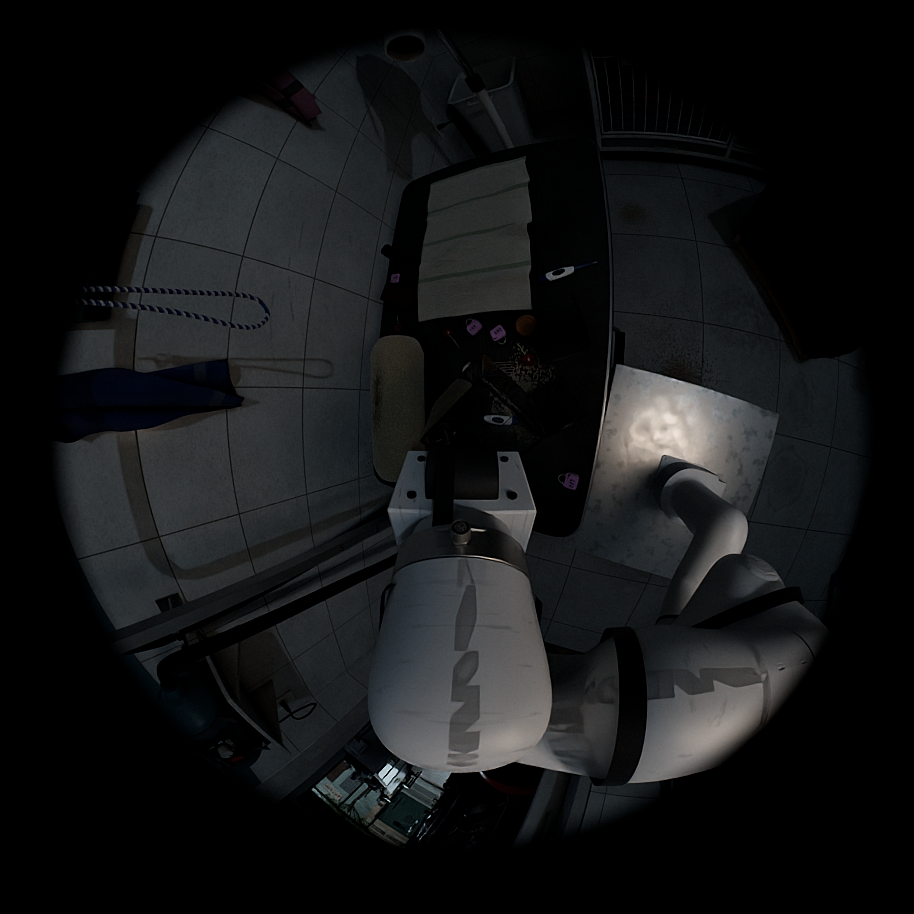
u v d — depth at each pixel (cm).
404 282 60.2
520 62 41.8
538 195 40.7
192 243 24.0
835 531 37.2
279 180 33.0
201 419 35.7
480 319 51.8
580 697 6.9
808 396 47.0
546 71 44.8
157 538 26.9
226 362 36.1
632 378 48.7
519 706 5.4
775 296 47.9
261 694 40.1
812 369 44.1
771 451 59.7
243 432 44.8
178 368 27.9
